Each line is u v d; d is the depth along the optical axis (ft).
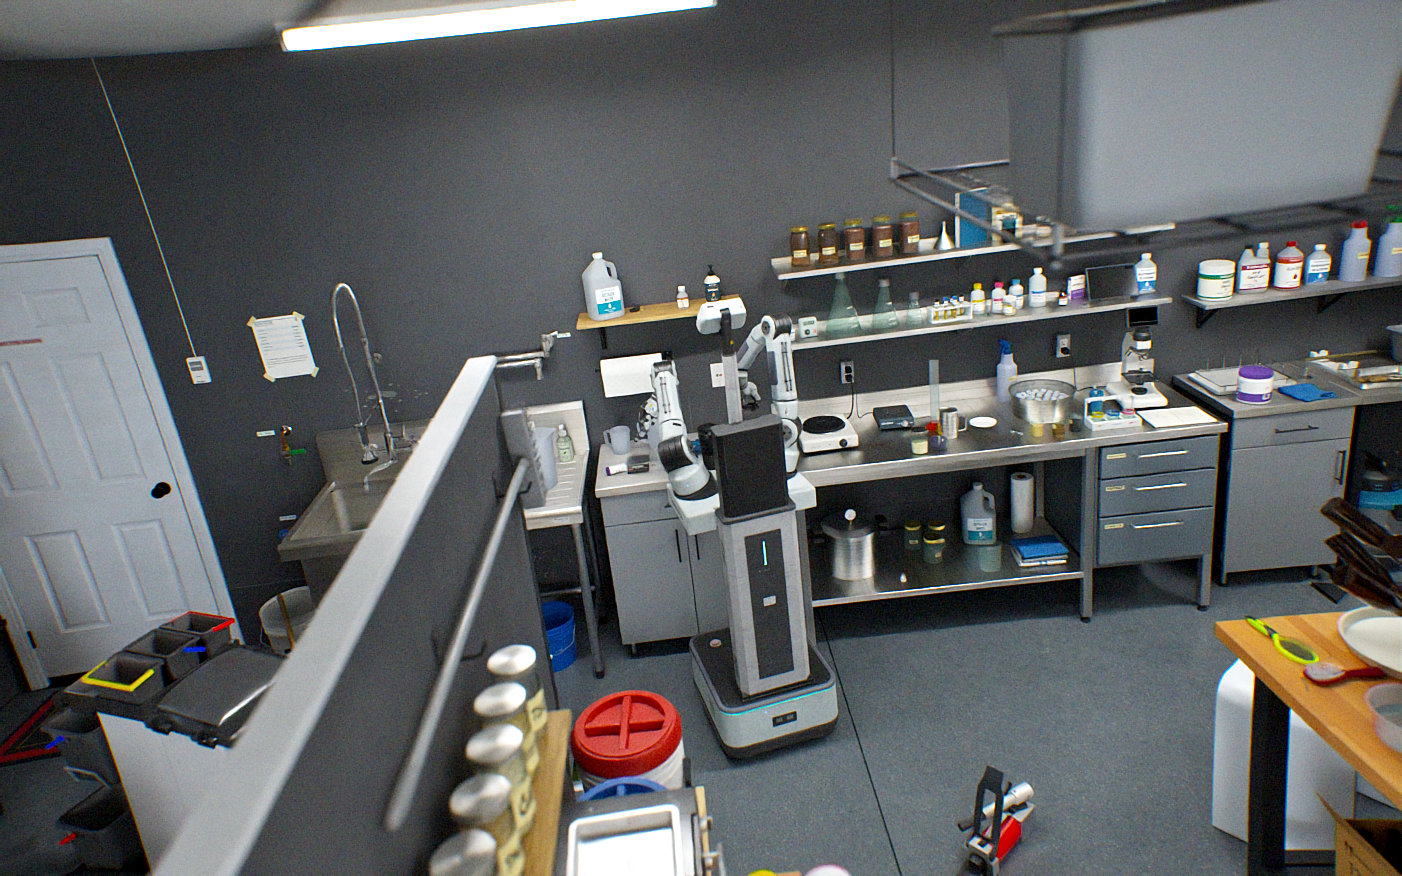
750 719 12.058
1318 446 13.941
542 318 14.404
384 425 14.481
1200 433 13.260
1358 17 4.400
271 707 3.788
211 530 15.351
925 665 13.756
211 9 7.111
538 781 5.822
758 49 13.255
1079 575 14.061
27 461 14.842
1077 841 10.723
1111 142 4.522
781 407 11.967
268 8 7.393
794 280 14.368
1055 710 12.647
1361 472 14.169
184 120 13.288
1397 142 14.104
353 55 13.083
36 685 16.060
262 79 13.146
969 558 14.689
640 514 13.728
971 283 14.505
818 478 13.265
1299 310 14.876
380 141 13.462
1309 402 13.666
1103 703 12.689
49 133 13.300
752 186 13.870
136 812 10.628
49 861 12.509
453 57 13.134
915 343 14.791
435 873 4.530
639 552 13.936
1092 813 11.055
